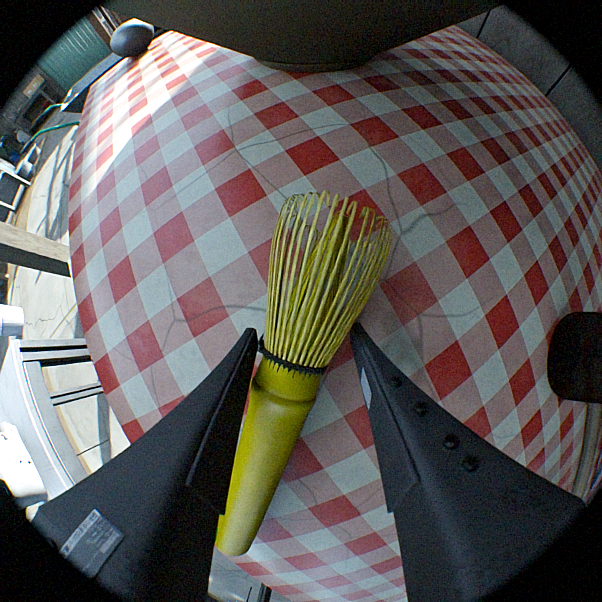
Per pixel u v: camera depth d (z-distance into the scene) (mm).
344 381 109
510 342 103
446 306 109
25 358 171
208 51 155
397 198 118
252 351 91
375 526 95
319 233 111
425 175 118
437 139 121
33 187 1228
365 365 73
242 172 125
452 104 125
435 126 123
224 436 52
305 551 94
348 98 129
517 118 121
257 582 673
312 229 70
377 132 124
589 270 100
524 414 96
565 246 105
